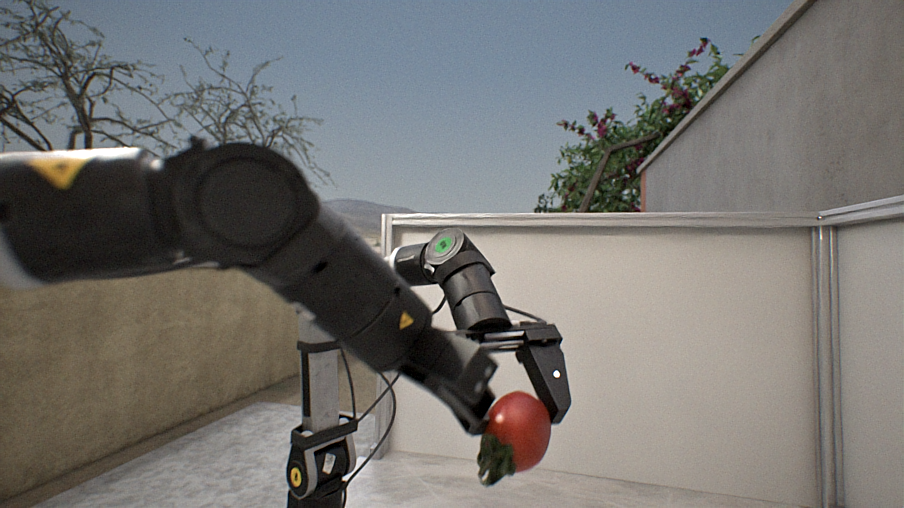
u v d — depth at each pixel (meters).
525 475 0.933
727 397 0.888
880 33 0.830
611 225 0.928
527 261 0.993
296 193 0.194
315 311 0.220
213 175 0.177
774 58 1.201
